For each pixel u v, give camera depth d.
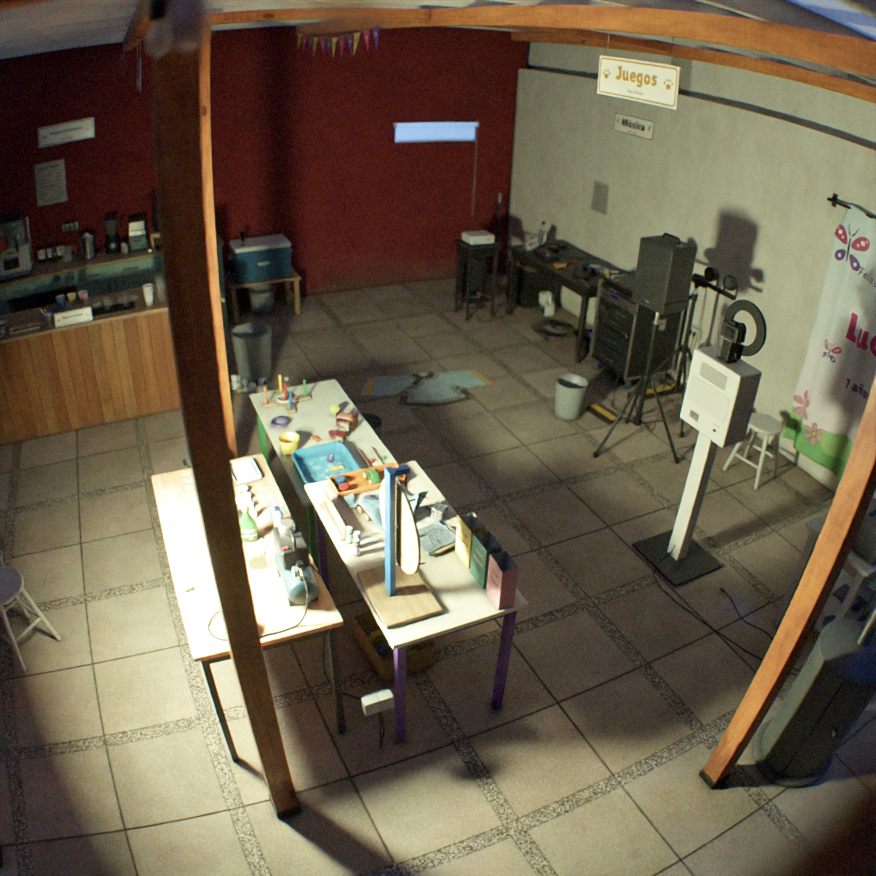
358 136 7.246
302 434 4.253
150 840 2.461
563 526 4.530
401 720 2.984
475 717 3.225
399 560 2.787
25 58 5.205
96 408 5.280
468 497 4.766
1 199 5.819
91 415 5.288
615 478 5.022
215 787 2.768
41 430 5.133
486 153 7.985
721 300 5.698
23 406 4.967
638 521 4.595
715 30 2.020
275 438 4.201
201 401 1.657
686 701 3.296
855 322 4.398
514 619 2.953
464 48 7.190
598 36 4.906
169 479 3.445
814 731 2.596
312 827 2.646
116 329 5.060
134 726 2.996
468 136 7.760
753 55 4.376
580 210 7.219
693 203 5.718
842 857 0.096
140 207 6.597
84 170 6.122
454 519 3.352
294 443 4.013
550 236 7.832
